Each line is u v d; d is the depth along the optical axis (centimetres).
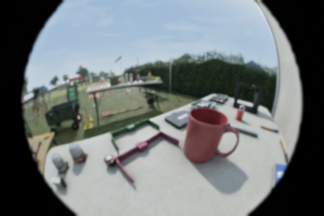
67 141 79.5
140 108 244.2
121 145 19.7
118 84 167.1
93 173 9.8
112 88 151.7
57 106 102.0
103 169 11.7
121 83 171.3
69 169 7.1
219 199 5.5
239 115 28.4
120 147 18.9
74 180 5.5
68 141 80.7
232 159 13.0
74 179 5.7
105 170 11.6
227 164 12.3
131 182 10.5
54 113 74.8
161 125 29.9
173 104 277.0
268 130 15.9
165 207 6.3
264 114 29.3
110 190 7.8
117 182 9.9
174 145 20.6
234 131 11.4
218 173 11.0
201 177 11.2
